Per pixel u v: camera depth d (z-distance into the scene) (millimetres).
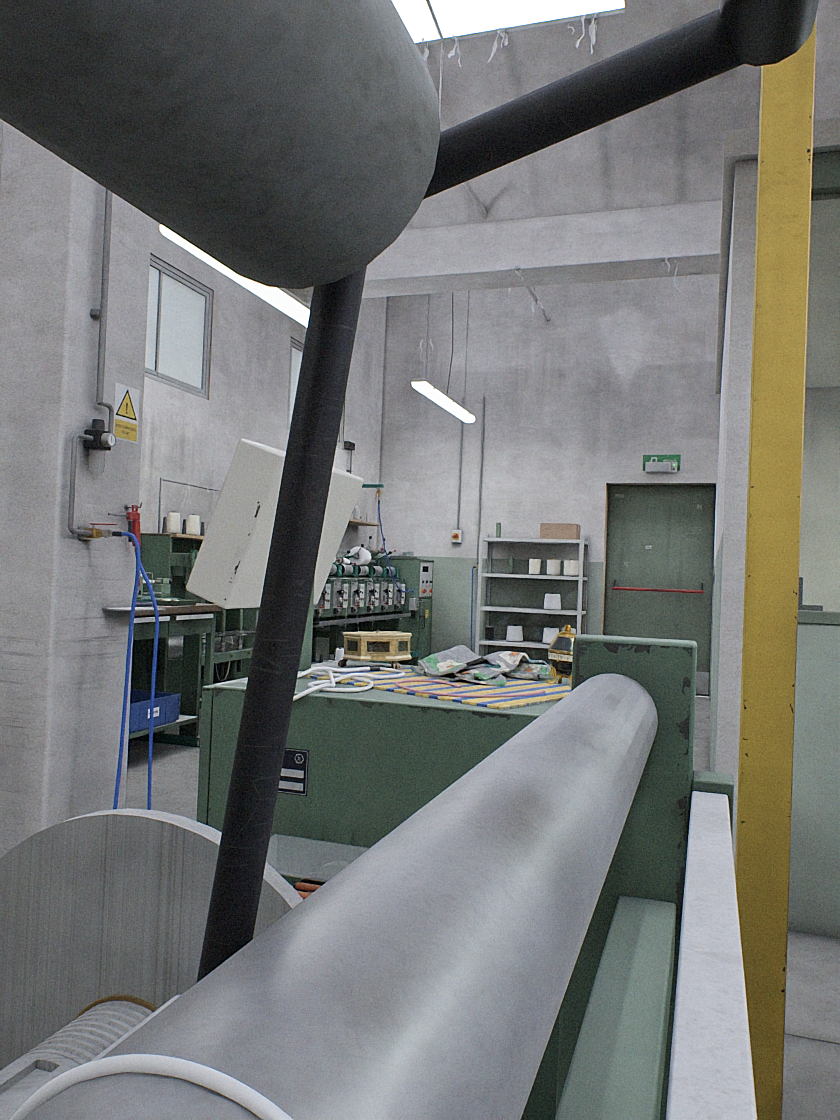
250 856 240
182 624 4818
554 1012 251
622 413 8608
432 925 211
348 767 1295
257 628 241
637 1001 578
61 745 2691
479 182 6179
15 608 2688
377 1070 156
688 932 450
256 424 6843
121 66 126
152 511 5604
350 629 8779
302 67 147
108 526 2869
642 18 4955
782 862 1564
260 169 159
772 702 1578
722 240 3579
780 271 1595
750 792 1585
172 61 129
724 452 3244
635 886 773
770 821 1573
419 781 1259
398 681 1455
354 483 1723
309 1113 138
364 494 9019
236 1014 158
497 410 9016
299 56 144
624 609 8748
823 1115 1816
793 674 1568
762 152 1611
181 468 5895
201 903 798
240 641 5798
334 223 185
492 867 258
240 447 1449
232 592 1449
